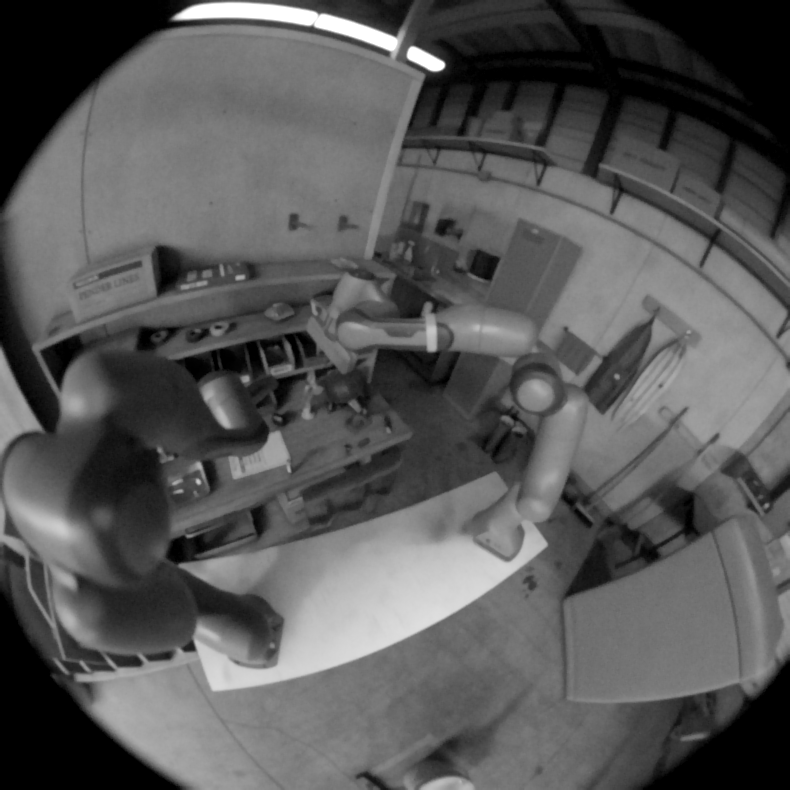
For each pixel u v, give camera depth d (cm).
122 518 8.8
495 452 232.8
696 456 128.7
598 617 102.8
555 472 56.9
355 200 75.3
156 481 13.5
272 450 84.6
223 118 30.9
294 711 61.7
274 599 54.0
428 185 247.6
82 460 8.2
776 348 63.3
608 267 152.3
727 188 55.2
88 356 11.3
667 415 144.0
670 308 125.6
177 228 45.7
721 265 83.5
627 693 50.3
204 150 35.0
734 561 44.2
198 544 94.6
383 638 54.2
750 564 36.1
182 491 61.2
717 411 111.4
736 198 53.3
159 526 11.9
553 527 185.9
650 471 162.5
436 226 259.9
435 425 238.5
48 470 5.8
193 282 50.1
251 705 55.9
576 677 86.3
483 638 115.3
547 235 143.8
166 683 41.7
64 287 26.4
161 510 12.8
